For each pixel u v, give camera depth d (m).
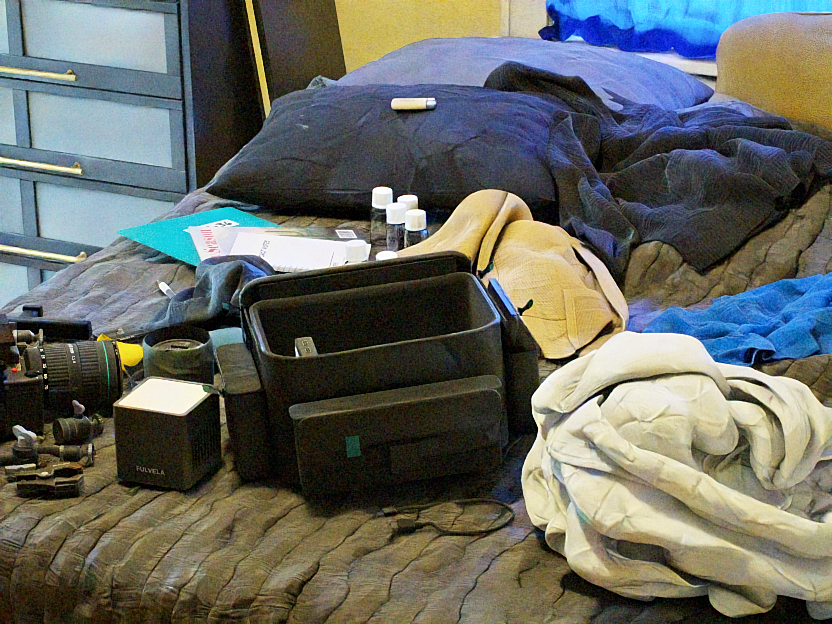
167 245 3.333
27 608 2.519
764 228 3.237
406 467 2.557
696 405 2.315
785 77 3.714
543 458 2.437
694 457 2.339
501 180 3.435
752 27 3.771
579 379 2.441
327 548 2.473
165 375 2.748
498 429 2.583
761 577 2.240
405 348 2.569
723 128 3.451
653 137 3.468
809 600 2.259
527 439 2.708
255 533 2.500
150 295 3.229
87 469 2.676
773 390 2.347
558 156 3.460
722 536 2.253
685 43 4.159
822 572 2.271
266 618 2.382
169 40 4.058
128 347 2.967
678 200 3.352
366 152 3.517
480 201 3.147
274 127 3.617
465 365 2.593
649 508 2.260
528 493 2.501
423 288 2.751
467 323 2.770
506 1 4.255
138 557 2.473
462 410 2.550
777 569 2.242
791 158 3.286
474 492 2.611
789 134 3.358
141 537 2.508
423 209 3.489
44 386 2.780
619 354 2.398
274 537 2.493
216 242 3.350
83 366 2.793
